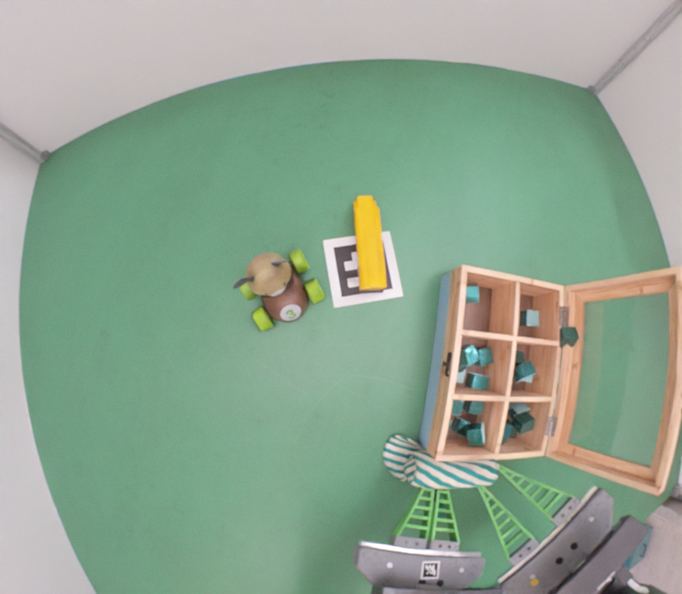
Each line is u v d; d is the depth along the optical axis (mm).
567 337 286
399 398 351
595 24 288
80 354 334
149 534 291
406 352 361
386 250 381
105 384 330
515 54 422
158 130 402
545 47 386
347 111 418
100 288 353
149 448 320
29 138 320
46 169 384
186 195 383
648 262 410
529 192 411
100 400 325
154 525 296
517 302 307
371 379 354
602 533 144
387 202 393
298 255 343
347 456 336
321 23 348
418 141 414
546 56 412
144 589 262
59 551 227
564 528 173
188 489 314
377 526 319
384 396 351
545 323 335
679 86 252
